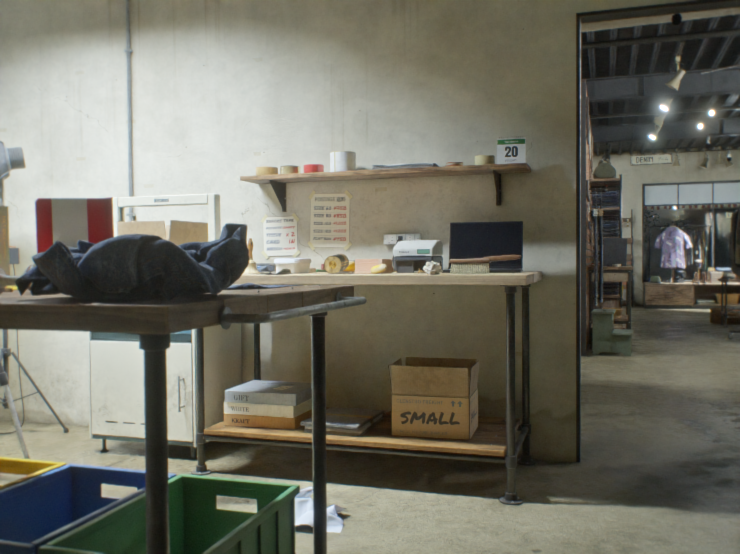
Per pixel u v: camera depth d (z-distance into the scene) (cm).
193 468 332.4
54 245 115.3
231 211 388.1
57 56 419.5
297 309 126.8
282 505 167.0
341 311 370.7
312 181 371.2
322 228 372.2
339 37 367.0
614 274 786.3
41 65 423.1
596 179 856.6
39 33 422.9
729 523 258.7
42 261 116.2
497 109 344.0
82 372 420.1
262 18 379.6
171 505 180.1
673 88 722.6
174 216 398.8
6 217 184.2
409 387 305.7
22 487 179.0
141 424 350.8
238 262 130.9
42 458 351.4
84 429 411.4
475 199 348.3
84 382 419.9
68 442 382.1
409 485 305.0
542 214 339.0
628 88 798.9
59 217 166.0
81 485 194.3
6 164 382.8
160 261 111.4
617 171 1414.1
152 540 109.6
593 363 651.7
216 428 324.2
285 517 171.5
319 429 172.3
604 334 704.7
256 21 380.7
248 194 384.8
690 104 948.9
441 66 351.6
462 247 332.9
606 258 813.6
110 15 407.9
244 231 133.5
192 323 108.0
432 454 291.8
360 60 364.0
